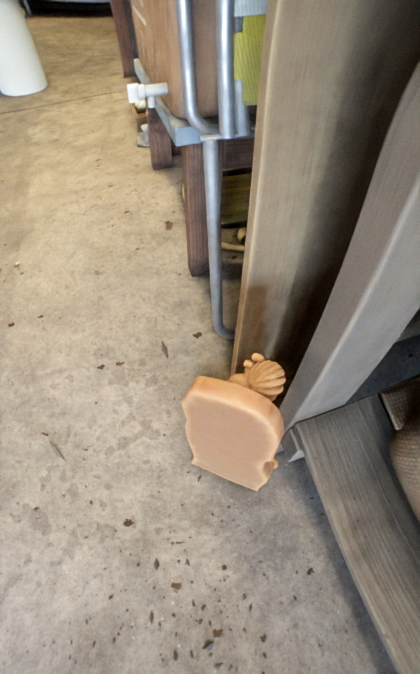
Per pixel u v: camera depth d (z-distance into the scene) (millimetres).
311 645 439
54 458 606
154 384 704
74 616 457
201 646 437
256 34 354
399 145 163
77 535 522
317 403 420
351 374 371
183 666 429
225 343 759
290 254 399
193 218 721
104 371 720
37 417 655
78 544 513
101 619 454
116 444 629
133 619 453
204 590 474
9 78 1763
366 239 221
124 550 510
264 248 380
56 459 605
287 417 474
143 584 479
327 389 386
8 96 1836
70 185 1140
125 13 1701
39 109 1677
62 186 1141
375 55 227
